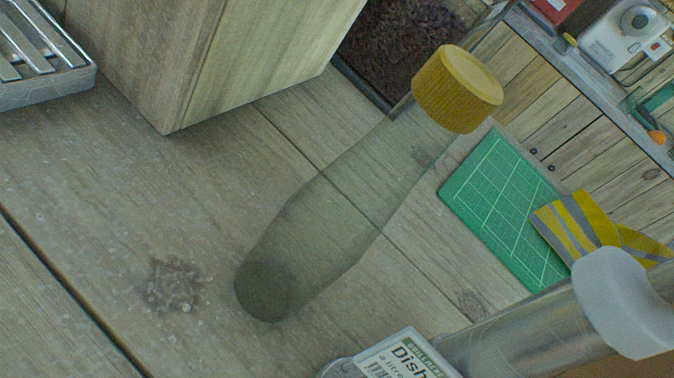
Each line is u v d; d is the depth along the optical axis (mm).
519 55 1614
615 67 1780
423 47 482
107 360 216
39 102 287
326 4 369
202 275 274
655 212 1597
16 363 195
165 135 329
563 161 1699
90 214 259
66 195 258
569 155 1676
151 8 268
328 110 476
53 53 294
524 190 621
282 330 280
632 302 128
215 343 252
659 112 1937
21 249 226
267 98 430
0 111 264
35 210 242
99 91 321
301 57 420
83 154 281
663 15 1623
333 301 317
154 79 298
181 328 246
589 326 139
